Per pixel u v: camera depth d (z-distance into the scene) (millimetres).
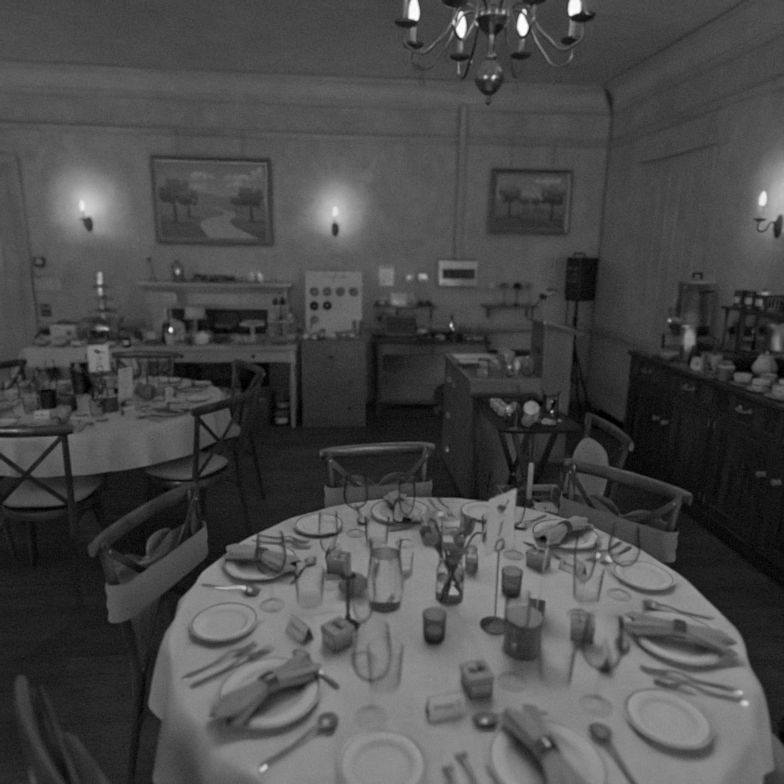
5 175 6017
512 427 3185
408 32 4666
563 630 1541
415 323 6367
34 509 2919
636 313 5839
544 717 1257
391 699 1298
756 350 4101
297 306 6517
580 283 6205
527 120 6285
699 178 4839
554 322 6782
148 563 1927
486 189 6404
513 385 3873
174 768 1285
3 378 6456
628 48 4981
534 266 6625
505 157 6348
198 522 2120
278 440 5454
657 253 5460
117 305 6368
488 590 1711
